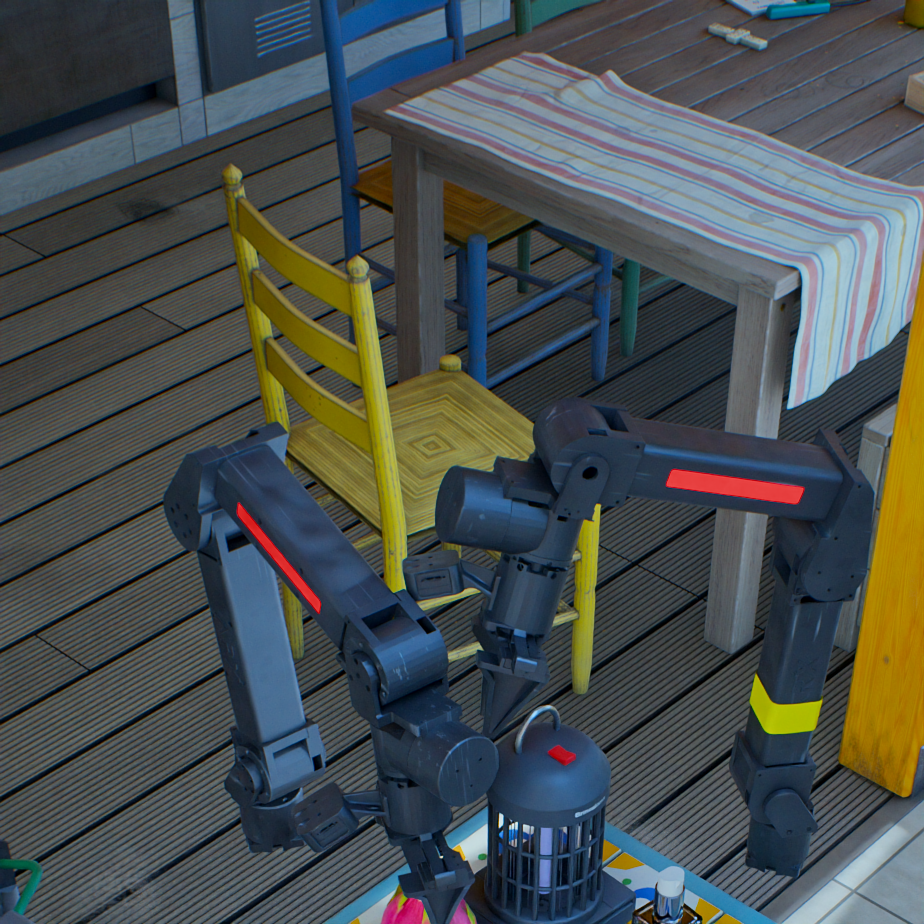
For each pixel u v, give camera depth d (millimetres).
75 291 4435
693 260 3095
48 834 3155
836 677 3533
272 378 3121
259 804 1922
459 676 3494
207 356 4255
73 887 3070
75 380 4163
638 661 3547
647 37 3690
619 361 4313
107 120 4846
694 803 3272
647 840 3202
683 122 3414
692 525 3870
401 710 1621
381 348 4311
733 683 3508
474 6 5547
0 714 3364
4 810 3193
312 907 3060
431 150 3348
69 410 4074
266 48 5020
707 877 3164
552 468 1567
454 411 3279
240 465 1667
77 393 4126
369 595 1623
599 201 3185
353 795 1684
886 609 3102
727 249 3082
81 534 3760
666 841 3202
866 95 3530
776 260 3059
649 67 3582
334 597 1615
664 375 4277
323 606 1628
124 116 4867
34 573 3663
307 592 1642
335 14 3691
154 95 4946
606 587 3704
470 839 1981
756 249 3083
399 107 3409
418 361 3721
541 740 1769
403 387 3337
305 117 5148
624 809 3256
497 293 4512
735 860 3178
